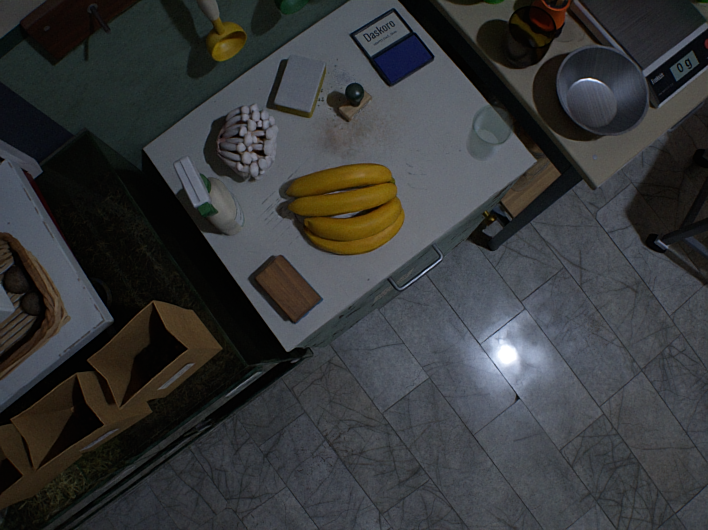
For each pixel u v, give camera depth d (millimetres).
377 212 914
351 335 1773
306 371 1766
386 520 1699
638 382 1708
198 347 691
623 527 1654
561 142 941
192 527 1722
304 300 934
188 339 687
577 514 1668
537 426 1709
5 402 708
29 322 711
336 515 1706
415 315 1771
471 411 1725
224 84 1026
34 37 620
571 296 1753
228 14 856
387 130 998
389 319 1773
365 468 1720
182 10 780
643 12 917
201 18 823
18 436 683
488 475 1698
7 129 743
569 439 1699
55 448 694
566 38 962
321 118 1007
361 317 1605
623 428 1693
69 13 626
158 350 783
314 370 1765
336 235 917
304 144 1002
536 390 1723
